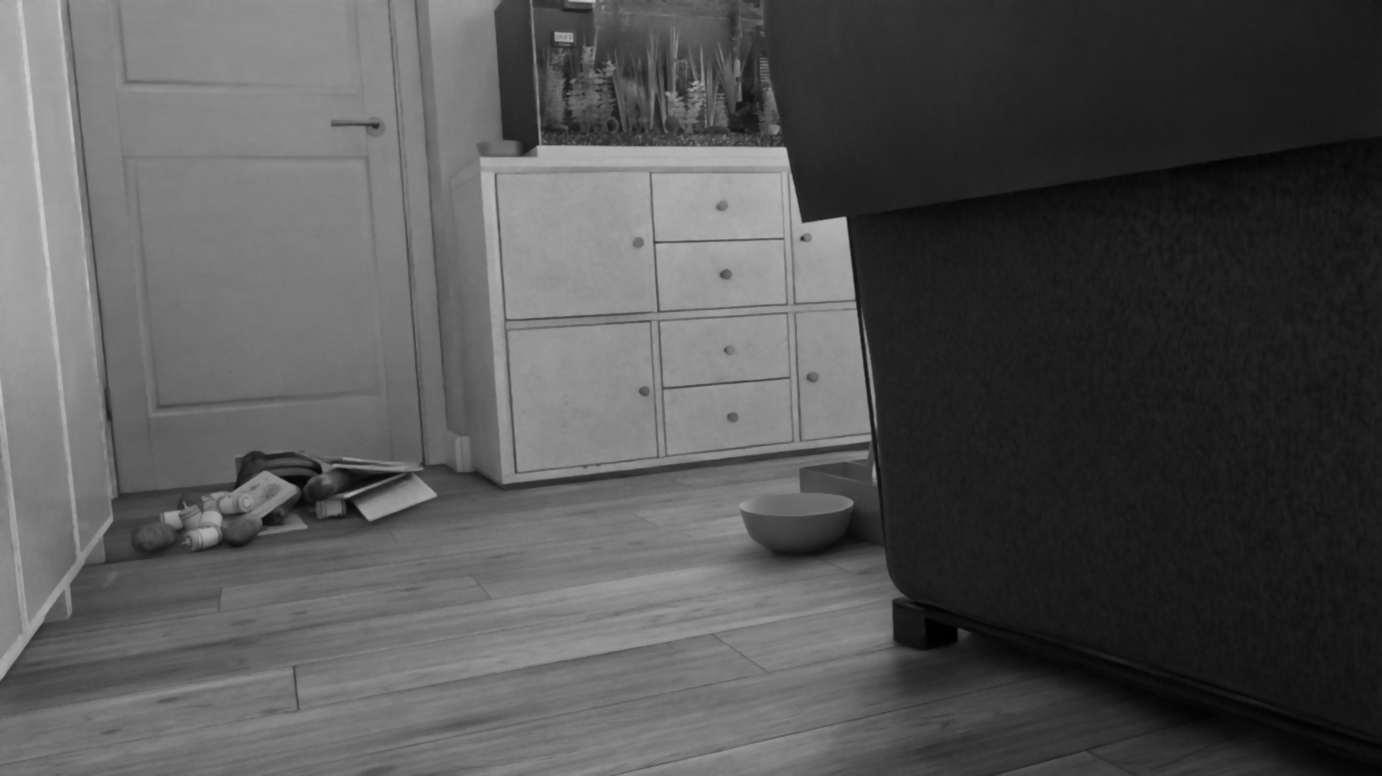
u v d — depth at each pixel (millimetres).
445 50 2713
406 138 2867
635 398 2549
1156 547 910
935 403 1111
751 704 1085
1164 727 976
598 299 2479
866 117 1010
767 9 1097
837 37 1002
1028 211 947
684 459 2605
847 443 2781
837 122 1046
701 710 1076
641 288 2509
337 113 2811
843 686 1121
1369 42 632
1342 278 729
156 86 2651
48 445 1431
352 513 2281
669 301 2567
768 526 1670
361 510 2213
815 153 1094
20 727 1131
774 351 2685
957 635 1239
